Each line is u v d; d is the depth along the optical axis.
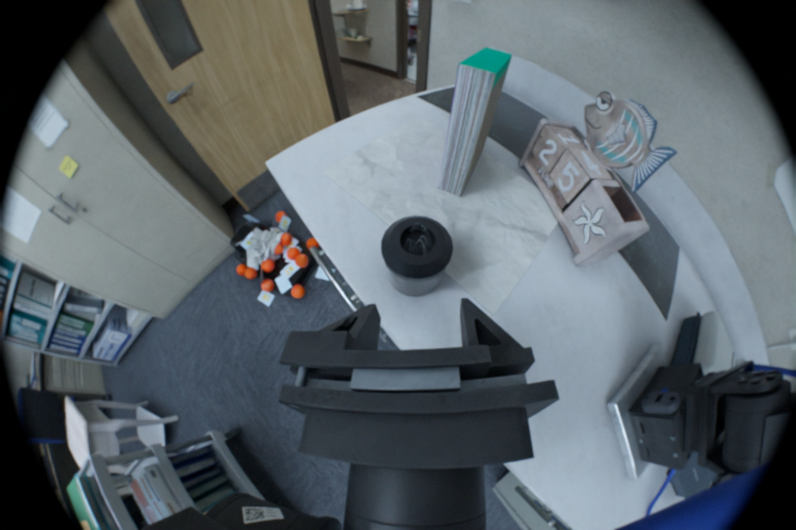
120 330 0.850
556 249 0.248
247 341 1.070
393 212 0.262
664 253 0.251
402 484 0.053
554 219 0.264
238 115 0.836
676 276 0.237
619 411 0.159
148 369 0.942
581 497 0.137
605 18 0.128
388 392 0.076
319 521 0.053
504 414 0.062
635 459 0.132
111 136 0.286
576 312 0.218
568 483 0.147
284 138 1.170
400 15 1.373
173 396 0.903
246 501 0.053
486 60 0.136
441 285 0.230
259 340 1.075
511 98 0.397
